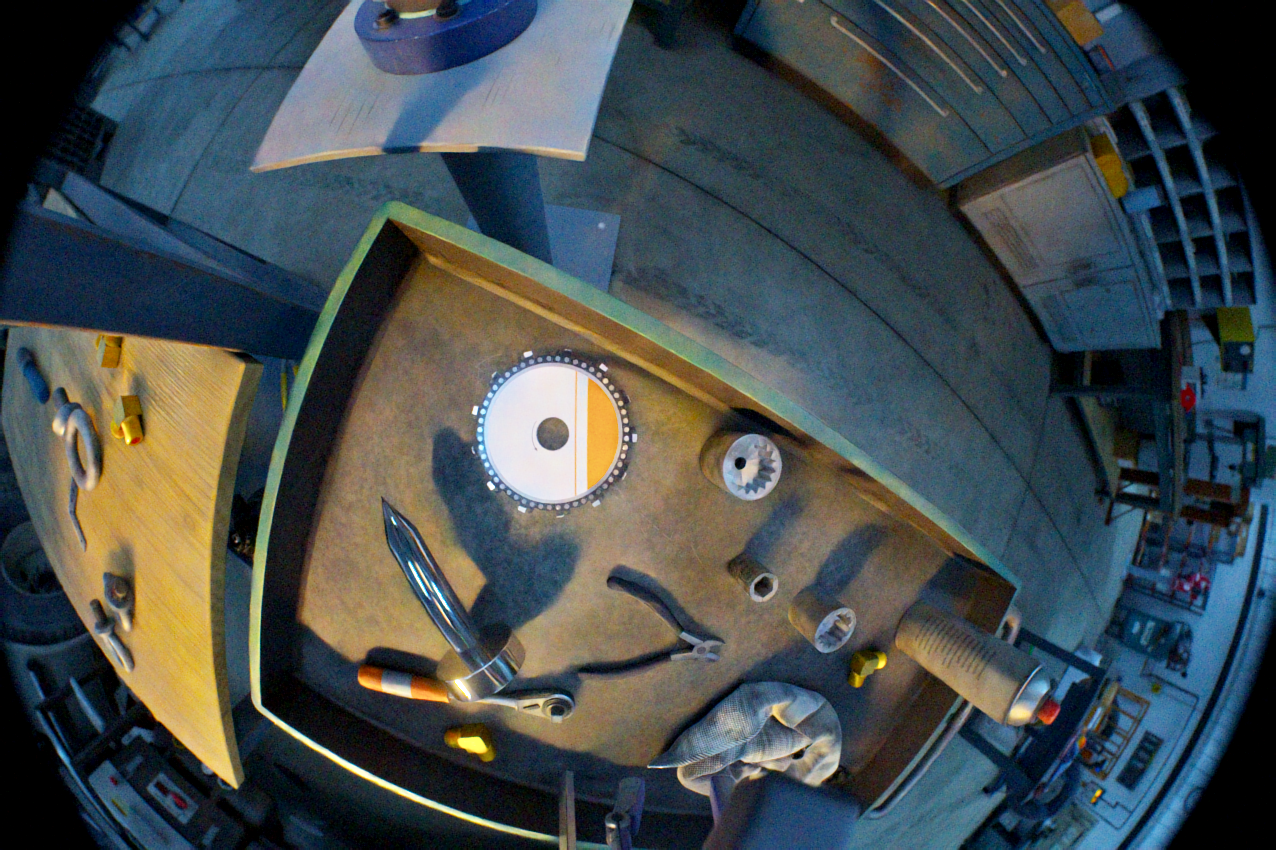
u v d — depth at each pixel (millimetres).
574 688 278
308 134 188
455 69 204
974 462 1314
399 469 243
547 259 827
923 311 1196
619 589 266
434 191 916
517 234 610
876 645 324
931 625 287
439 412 244
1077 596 1832
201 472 147
